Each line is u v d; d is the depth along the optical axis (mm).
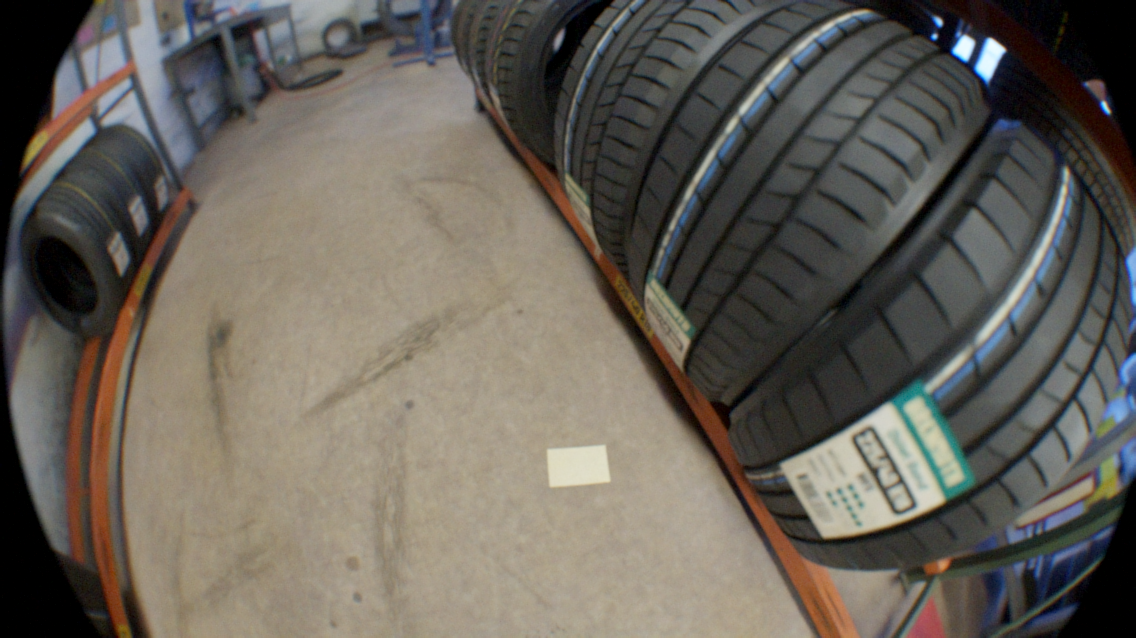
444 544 465
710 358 312
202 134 1305
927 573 342
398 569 422
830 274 192
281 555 372
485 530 490
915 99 123
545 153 788
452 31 942
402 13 2734
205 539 316
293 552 384
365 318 701
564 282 822
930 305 130
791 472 232
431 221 910
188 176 1096
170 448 390
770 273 221
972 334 106
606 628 407
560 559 476
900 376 146
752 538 508
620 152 341
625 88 309
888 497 145
